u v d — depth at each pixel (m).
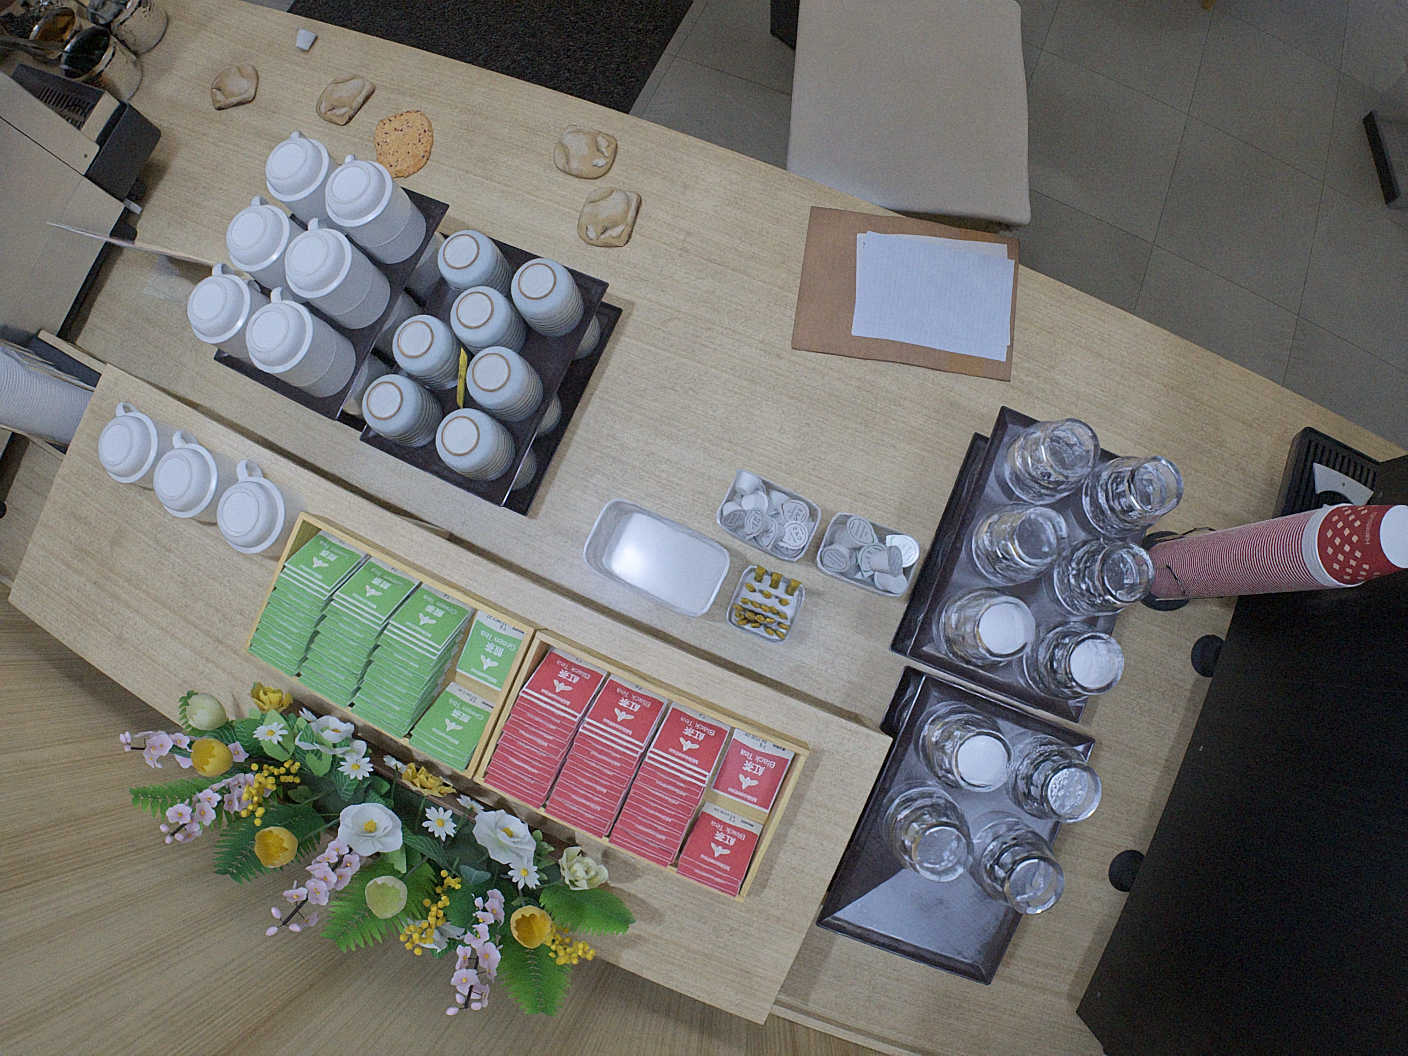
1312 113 2.150
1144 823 1.004
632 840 0.764
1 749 0.657
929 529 1.076
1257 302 2.032
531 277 0.940
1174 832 0.888
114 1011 0.446
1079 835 1.002
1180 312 2.023
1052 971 0.967
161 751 0.669
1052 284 1.140
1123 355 1.122
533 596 0.869
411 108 1.189
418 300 1.125
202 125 1.188
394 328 1.018
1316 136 2.135
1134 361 1.120
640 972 0.796
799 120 1.337
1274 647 0.858
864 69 1.358
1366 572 0.630
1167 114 2.134
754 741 0.828
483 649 0.845
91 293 1.133
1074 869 0.994
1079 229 2.061
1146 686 1.038
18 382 0.817
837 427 1.100
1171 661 1.044
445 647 0.817
